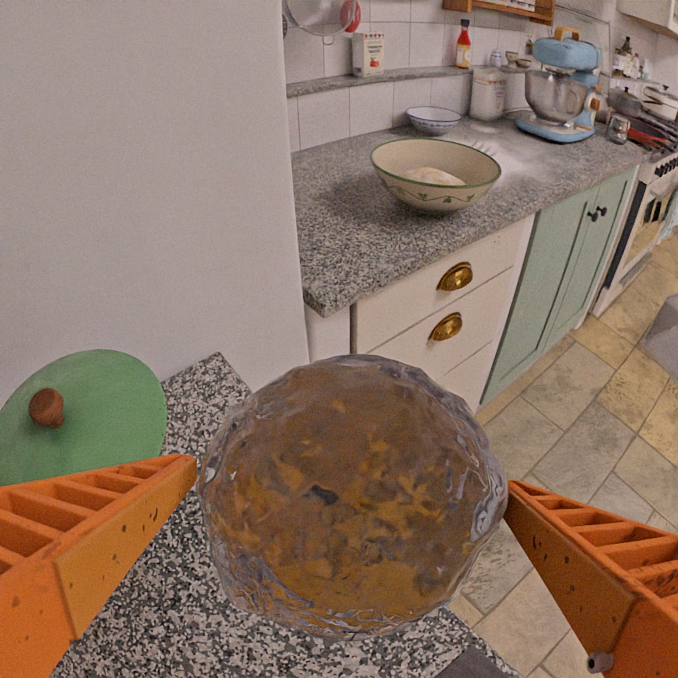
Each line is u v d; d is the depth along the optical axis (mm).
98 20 228
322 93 912
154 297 434
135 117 308
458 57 1113
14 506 52
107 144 306
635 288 2079
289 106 884
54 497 61
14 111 231
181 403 470
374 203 779
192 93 327
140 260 398
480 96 1147
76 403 275
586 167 983
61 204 309
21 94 226
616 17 1517
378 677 278
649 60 2035
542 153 1025
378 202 782
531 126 1107
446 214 753
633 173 1237
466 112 1243
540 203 823
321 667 284
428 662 285
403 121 1117
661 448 1386
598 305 1757
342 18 808
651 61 2064
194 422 453
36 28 198
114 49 255
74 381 290
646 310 1952
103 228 351
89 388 286
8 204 273
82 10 213
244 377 600
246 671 279
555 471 1365
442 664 283
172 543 357
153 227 387
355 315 700
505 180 874
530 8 1096
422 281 758
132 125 311
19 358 355
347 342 736
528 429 1490
